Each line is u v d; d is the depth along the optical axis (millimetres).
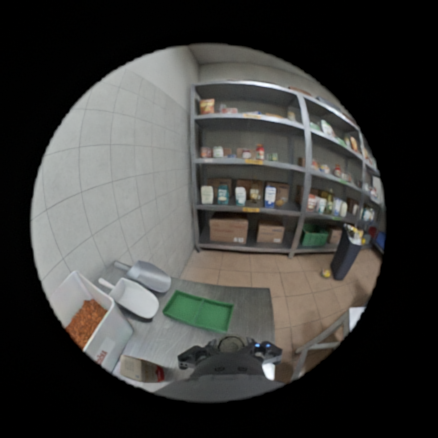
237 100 1072
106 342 95
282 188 1282
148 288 300
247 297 291
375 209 892
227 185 1296
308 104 672
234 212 1594
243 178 1506
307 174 916
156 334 194
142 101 395
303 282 937
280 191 1300
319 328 453
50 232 144
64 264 188
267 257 1352
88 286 188
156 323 220
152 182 669
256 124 1067
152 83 379
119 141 373
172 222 965
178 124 842
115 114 287
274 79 760
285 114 1021
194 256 1429
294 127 865
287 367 282
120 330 145
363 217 835
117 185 425
